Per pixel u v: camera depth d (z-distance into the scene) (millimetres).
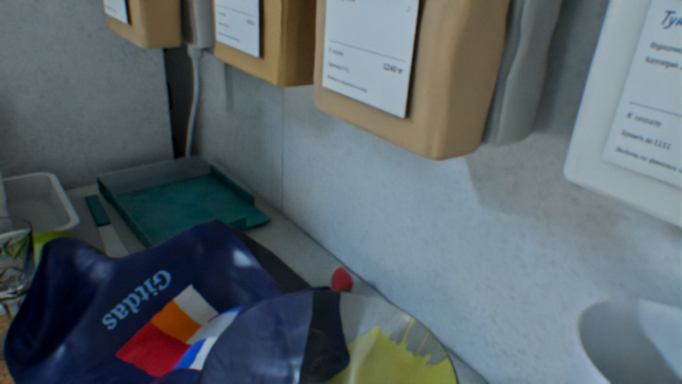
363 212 520
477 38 244
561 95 318
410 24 244
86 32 676
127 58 721
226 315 427
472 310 425
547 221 347
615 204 306
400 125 272
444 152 258
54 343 411
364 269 542
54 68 670
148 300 447
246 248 488
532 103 299
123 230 599
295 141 598
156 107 775
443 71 239
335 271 514
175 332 445
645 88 213
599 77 230
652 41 207
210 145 822
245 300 479
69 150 722
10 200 629
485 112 268
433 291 460
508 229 376
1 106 650
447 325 455
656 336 268
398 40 253
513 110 288
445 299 449
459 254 422
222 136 773
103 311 417
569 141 321
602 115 233
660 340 268
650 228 293
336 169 542
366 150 492
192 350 400
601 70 228
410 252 473
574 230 332
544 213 348
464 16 229
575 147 250
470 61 246
